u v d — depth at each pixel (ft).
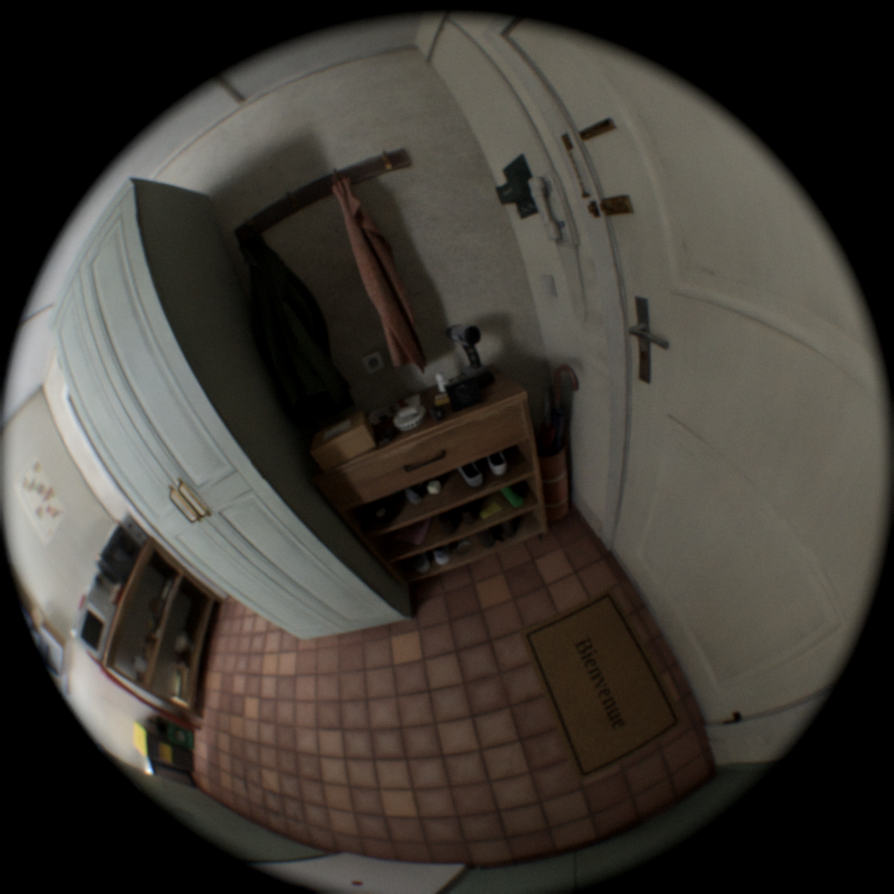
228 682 3.563
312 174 1.841
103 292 0.697
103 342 0.954
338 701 3.200
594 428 3.266
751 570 1.085
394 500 3.943
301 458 2.965
